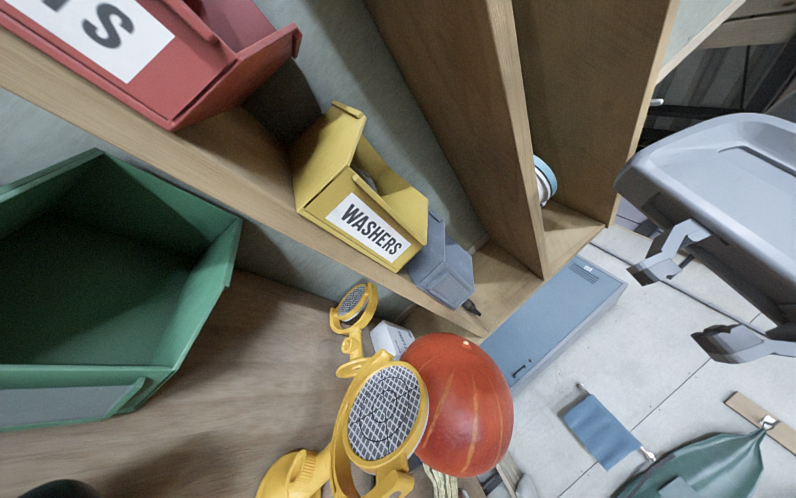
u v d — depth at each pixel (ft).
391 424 0.478
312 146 0.595
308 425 0.690
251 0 0.555
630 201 0.572
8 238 0.478
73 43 0.212
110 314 0.515
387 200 0.855
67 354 0.428
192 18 0.226
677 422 3.992
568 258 1.434
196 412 0.517
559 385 5.058
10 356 0.380
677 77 6.010
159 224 0.686
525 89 1.149
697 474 3.528
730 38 4.340
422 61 0.666
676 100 6.312
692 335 0.416
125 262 0.615
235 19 0.558
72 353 0.433
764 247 0.381
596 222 1.462
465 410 0.690
